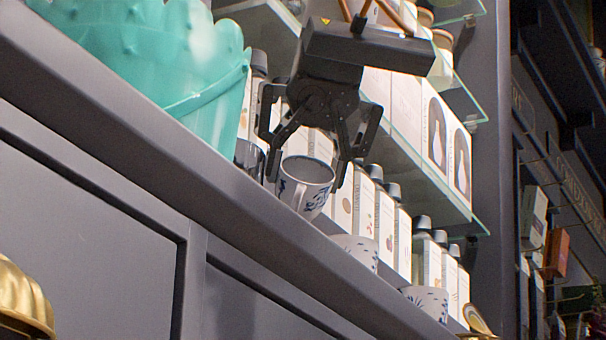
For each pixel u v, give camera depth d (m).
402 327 0.938
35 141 0.555
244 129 1.283
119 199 0.616
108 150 0.601
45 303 0.519
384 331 0.931
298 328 0.814
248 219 0.710
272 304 0.780
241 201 0.695
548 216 3.859
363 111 1.151
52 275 0.565
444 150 1.976
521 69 3.888
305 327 0.825
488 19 2.261
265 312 0.770
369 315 0.894
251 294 0.754
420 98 1.889
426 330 0.978
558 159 4.234
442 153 1.964
